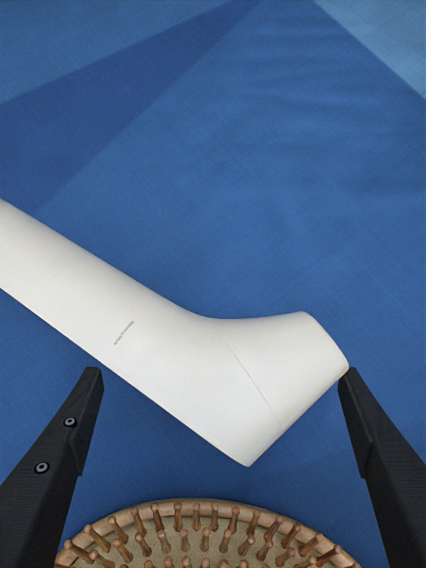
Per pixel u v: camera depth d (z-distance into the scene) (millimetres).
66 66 265
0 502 100
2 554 90
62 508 113
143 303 135
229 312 219
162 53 269
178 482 195
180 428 202
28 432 201
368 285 225
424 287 225
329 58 270
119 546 160
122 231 232
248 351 127
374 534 190
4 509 99
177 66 266
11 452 198
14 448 199
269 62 268
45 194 238
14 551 90
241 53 270
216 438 120
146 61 267
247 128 253
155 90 261
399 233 234
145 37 273
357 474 197
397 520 100
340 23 278
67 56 268
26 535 94
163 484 195
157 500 190
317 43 273
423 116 257
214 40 273
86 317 129
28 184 240
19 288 133
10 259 135
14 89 260
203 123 254
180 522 174
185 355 126
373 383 209
